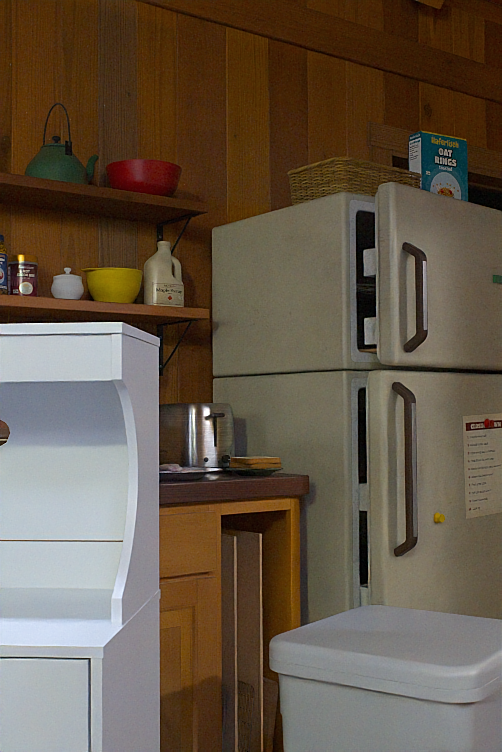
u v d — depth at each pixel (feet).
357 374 8.363
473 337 8.668
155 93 9.996
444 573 8.388
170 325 10.005
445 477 8.442
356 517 8.295
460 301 8.541
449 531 8.454
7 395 5.812
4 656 4.331
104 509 5.731
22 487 5.782
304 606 8.653
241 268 9.515
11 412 5.806
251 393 9.346
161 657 7.390
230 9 10.504
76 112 9.450
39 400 5.793
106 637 4.462
